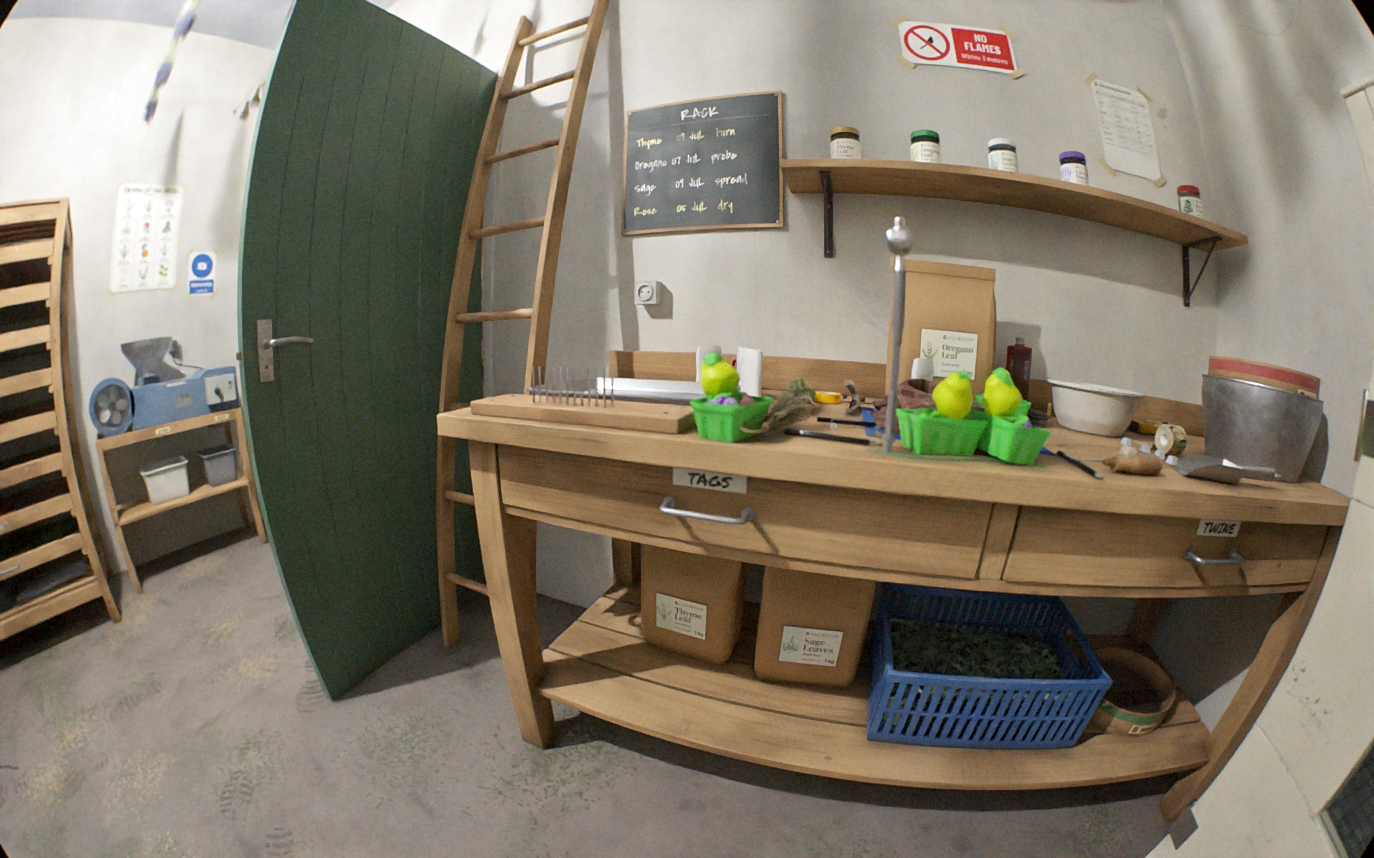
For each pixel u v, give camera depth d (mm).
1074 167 702
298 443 893
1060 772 550
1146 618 827
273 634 1136
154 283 1205
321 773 695
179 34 421
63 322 697
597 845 696
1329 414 279
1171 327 766
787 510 614
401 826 637
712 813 794
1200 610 669
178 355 1430
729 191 1133
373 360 1105
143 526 1246
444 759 860
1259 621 427
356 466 1078
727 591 981
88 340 876
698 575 1013
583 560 1575
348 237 948
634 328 1328
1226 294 629
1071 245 851
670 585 1030
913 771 661
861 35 906
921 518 551
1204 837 155
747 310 1203
